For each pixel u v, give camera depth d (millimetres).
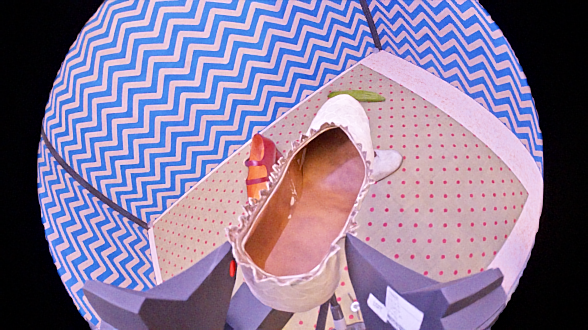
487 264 362
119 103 578
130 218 810
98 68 471
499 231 381
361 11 739
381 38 812
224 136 831
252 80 752
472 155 507
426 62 685
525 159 401
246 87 758
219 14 570
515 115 407
